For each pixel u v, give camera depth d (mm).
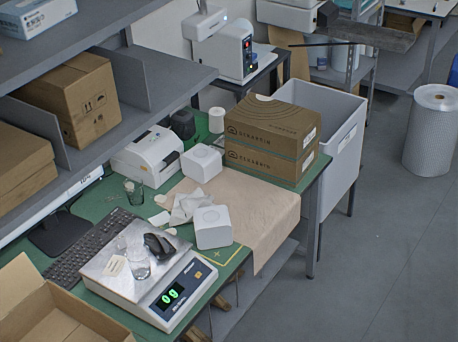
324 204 2797
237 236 2133
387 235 3185
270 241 2187
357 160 3014
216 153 2355
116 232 2157
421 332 2690
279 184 2355
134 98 1918
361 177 3582
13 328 1770
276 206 2251
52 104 1705
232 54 2599
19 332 1799
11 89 1461
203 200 2238
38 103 1749
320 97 2979
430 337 2667
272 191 2321
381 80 4099
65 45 1583
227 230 2043
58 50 1561
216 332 2509
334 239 3180
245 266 2797
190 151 2370
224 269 2012
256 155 2343
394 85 4039
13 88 1465
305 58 3397
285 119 2287
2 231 1514
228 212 2100
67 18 1724
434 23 3590
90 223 2208
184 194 2311
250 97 2425
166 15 2531
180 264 1928
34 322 1842
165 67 2152
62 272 2015
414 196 3424
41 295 1827
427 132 3363
